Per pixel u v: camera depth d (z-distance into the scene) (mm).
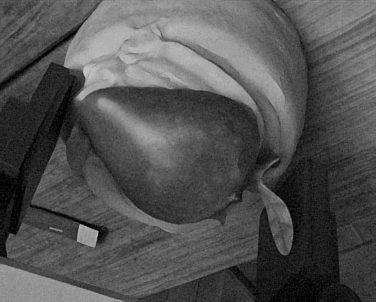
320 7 166
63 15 183
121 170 136
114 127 131
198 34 139
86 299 89
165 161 127
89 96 133
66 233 240
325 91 183
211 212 137
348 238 1361
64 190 232
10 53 196
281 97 146
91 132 137
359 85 179
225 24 141
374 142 191
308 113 189
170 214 136
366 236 1348
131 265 254
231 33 140
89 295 90
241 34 142
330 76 179
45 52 195
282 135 150
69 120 153
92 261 257
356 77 178
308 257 130
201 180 128
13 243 261
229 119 129
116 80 133
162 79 133
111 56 143
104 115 131
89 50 147
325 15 167
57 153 221
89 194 231
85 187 229
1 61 199
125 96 130
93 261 257
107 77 136
